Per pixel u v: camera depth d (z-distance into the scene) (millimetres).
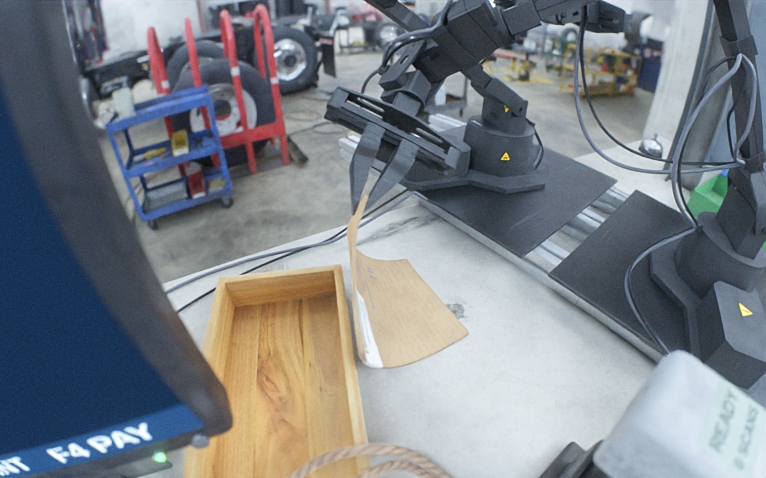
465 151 551
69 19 2986
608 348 360
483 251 507
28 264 81
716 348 249
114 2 14874
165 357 133
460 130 783
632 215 506
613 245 442
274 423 290
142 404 138
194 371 152
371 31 9581
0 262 73
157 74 2116
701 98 241
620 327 367
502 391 328
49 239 82
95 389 119
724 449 97
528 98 5204
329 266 403
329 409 304
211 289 437
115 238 102
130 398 132
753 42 190
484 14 302
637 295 363
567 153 3390
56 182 77
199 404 159
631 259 417
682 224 487
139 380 130
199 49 3787
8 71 52
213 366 305
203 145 2322
